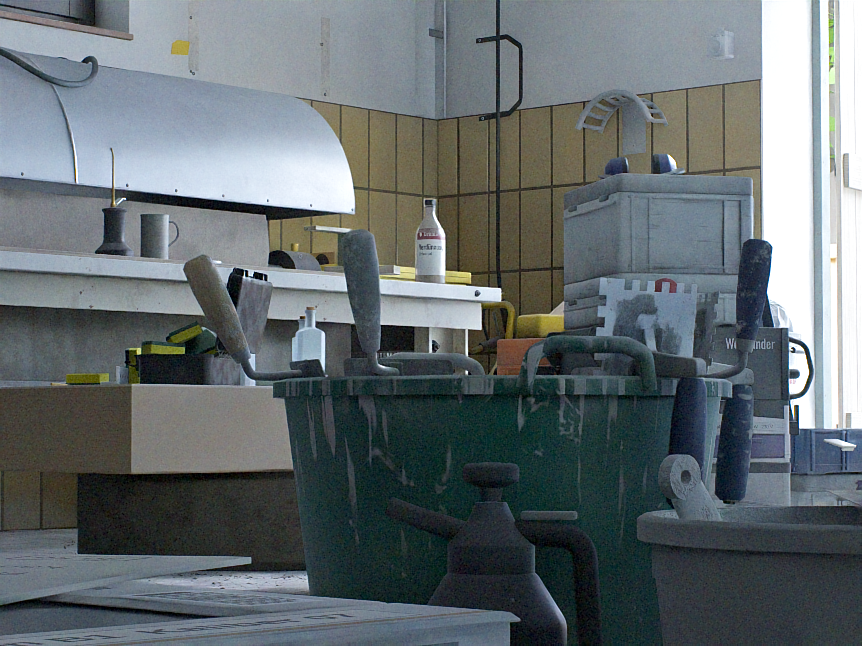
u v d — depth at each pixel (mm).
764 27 7244
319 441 2070
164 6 7177
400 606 785
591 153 7674
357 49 7870
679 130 7425
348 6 7842
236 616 744
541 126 7829
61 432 4651
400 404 1996
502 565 1779
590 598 1787
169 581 4455
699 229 4440
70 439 4626
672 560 1490
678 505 1478
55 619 785
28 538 6197
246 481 4771
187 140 5855
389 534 2015
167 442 4537
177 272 5343
